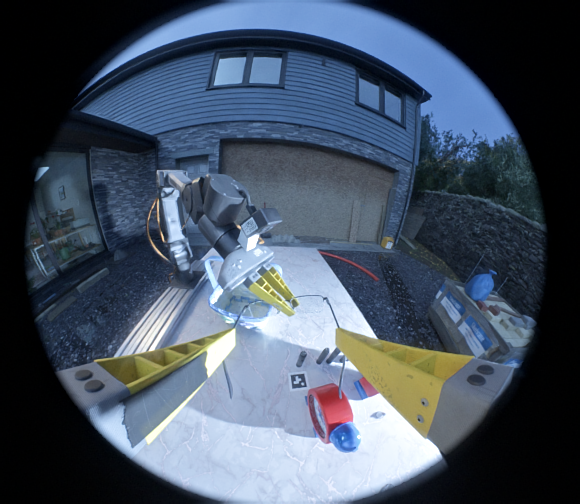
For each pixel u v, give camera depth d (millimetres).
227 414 153
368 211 3495
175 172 269
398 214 3382
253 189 3010
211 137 2167
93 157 850
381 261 2660
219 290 379
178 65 1008
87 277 1021
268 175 2900
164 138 1931
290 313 193
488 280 495
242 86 1669
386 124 2179
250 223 161
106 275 1207
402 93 1676
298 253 936
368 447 85
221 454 77
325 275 698
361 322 413
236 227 206
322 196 3230
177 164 2359
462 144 1794
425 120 3023
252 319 296
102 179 1212
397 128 2209
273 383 234
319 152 2735
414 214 3957
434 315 991
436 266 2464
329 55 1285
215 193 145
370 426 125
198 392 180
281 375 254
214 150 2318
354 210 3386
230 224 199
